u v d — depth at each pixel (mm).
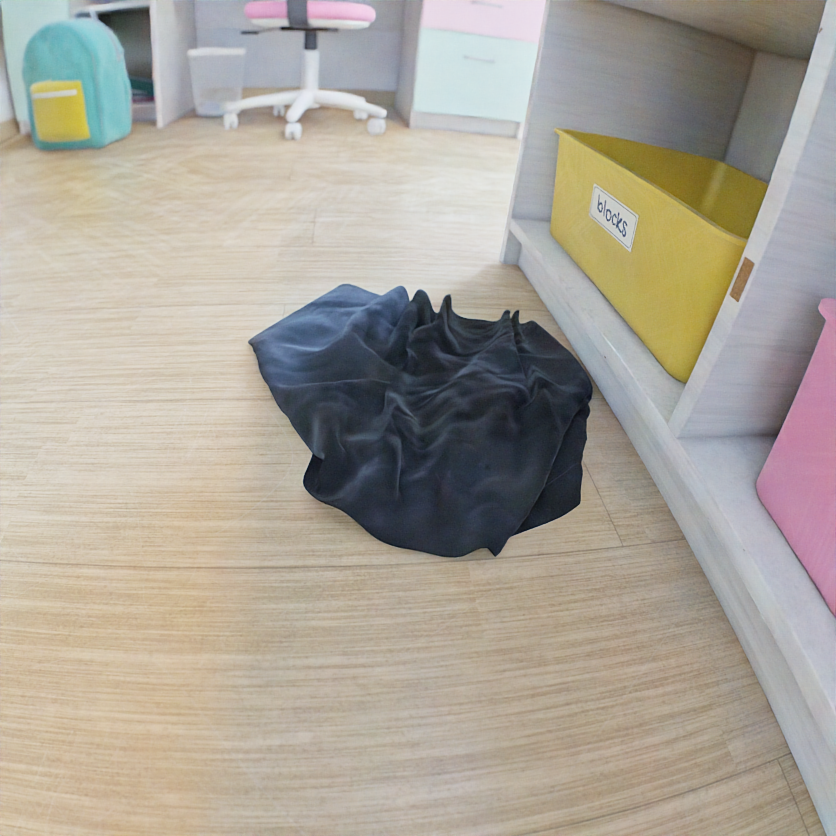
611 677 319
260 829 231
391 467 408
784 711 285
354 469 422
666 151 675
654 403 430
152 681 286
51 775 229
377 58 1998
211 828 227
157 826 222
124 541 362
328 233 849
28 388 482
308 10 1228
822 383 279
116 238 791
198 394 502
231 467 433
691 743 282
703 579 385
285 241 810
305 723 282
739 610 344
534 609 358
